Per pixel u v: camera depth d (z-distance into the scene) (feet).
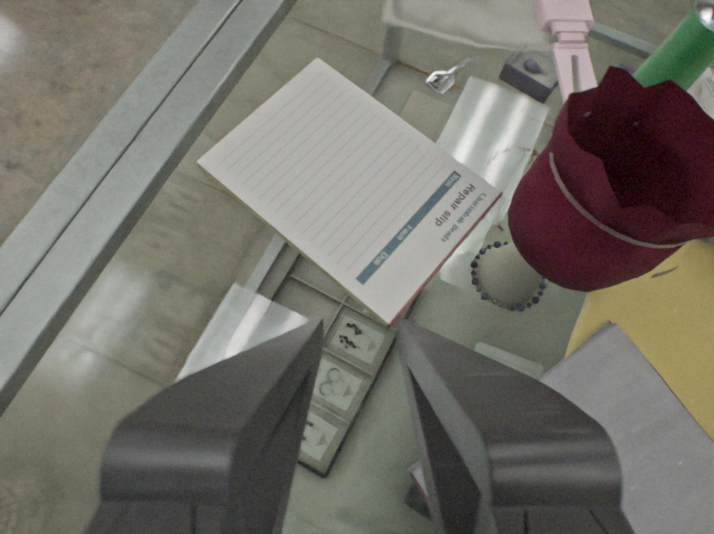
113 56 4.772
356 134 0.892
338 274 0.799
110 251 0.889
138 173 0.914
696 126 0.613
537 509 0.221
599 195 0.576
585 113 0.672
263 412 0.274
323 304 2.313
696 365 0.798
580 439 0.228
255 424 0.260
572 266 0.724
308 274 2.360
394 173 0.868
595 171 0.569
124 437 0.229
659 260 0.661
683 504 0.704
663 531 0.691
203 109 0.972
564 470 0.221
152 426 0.235
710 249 0.873
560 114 0.608
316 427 2.113
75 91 4.614
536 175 0.690
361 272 0.802
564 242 0.693
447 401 0.293
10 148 4.376
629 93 0.629
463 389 0.287
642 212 0.560
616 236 0.612
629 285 0.842
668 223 0.537
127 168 0.917
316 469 2.051
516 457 0.223
